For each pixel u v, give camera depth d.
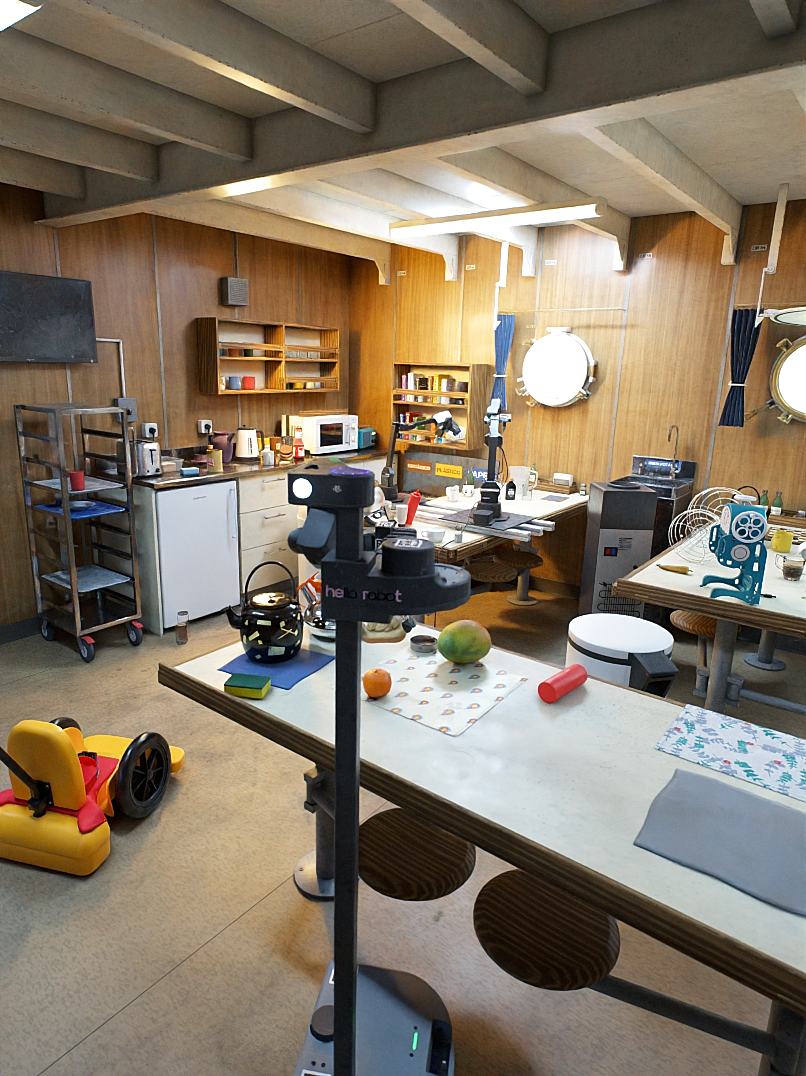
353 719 1.126
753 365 3.803
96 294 3.852
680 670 3.655
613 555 3.526
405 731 1.560
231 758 2.742
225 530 4.140
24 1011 1.675
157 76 2.202
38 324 3.542
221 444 4.373
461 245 4.776
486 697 1.726
